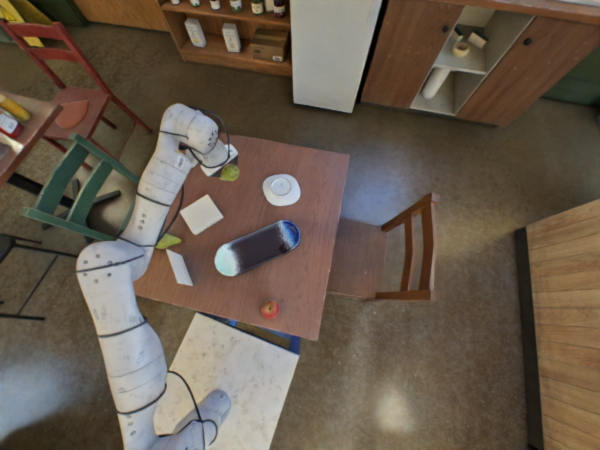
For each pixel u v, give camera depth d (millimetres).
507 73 1495
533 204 1716
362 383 1347
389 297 951
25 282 1573
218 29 2190
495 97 1656
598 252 1123
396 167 1840
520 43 1333
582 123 1967
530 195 1741
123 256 409
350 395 1328
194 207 890
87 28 2504
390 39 1482
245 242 859
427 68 1590
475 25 1707
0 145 1007
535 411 1240
